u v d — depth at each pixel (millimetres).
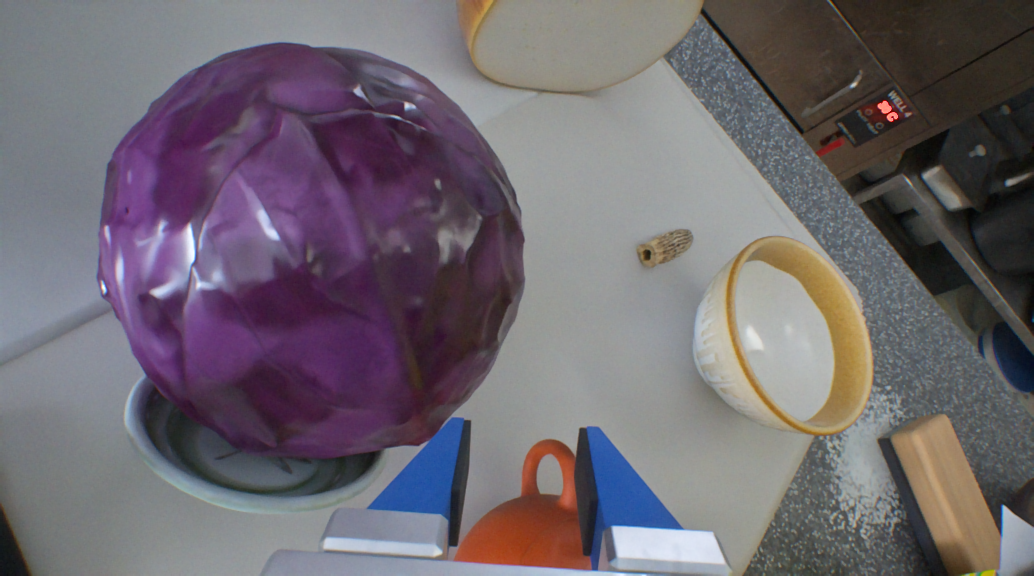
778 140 542
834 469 454
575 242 392
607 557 120
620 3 349
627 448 365
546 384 352
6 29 276
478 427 326
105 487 245
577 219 399
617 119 443
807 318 416
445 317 188
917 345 550
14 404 239
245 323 168
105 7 299
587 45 379
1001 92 1304
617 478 148
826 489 444
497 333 212
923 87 1378
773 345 421
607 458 156
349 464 256
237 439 196
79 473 242
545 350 359
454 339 192
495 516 282
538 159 398
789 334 421
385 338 177
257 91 178
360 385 182
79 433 246
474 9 341
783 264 402
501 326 216
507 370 344
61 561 232
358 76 194
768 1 1447
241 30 329
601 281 393
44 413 243
